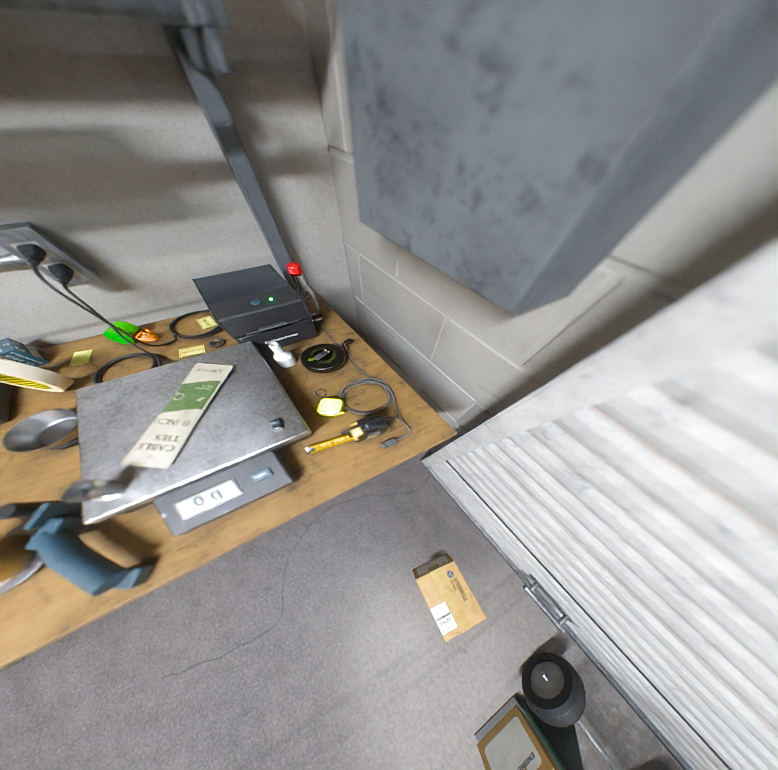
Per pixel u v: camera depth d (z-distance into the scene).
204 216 0.478
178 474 0.335
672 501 0.273
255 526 0.351
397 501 1.153
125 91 0.327
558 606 0.835
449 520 1.113
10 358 0.470
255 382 0.432
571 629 0.883
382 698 0.798
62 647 0.839
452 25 0.155
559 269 0.205
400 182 0.264
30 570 0.303
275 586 0.955
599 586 0.524
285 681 0.812
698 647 0.387
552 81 0.135
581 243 0.184
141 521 0.350
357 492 1.170
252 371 0.446
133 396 0.406
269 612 0.910
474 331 0.452
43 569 0.315
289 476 0.367
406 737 0.754
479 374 0.515
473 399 0.603
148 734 0.740
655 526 0.313
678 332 0.166
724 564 0.270
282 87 0.385
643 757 0.748
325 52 0.350
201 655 0.840
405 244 0.319
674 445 0.243
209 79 0.324
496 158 0.179
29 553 0.308
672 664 0.468
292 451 0.419
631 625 0.509
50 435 0.408
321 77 0.383
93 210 0.406
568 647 0.883
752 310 0.136
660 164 0.144
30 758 0.708
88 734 0.736
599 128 0.132
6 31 0.266
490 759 0.697
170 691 0.791
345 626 0.895
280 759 0.722
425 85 0.188
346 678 0.821
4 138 0.317
